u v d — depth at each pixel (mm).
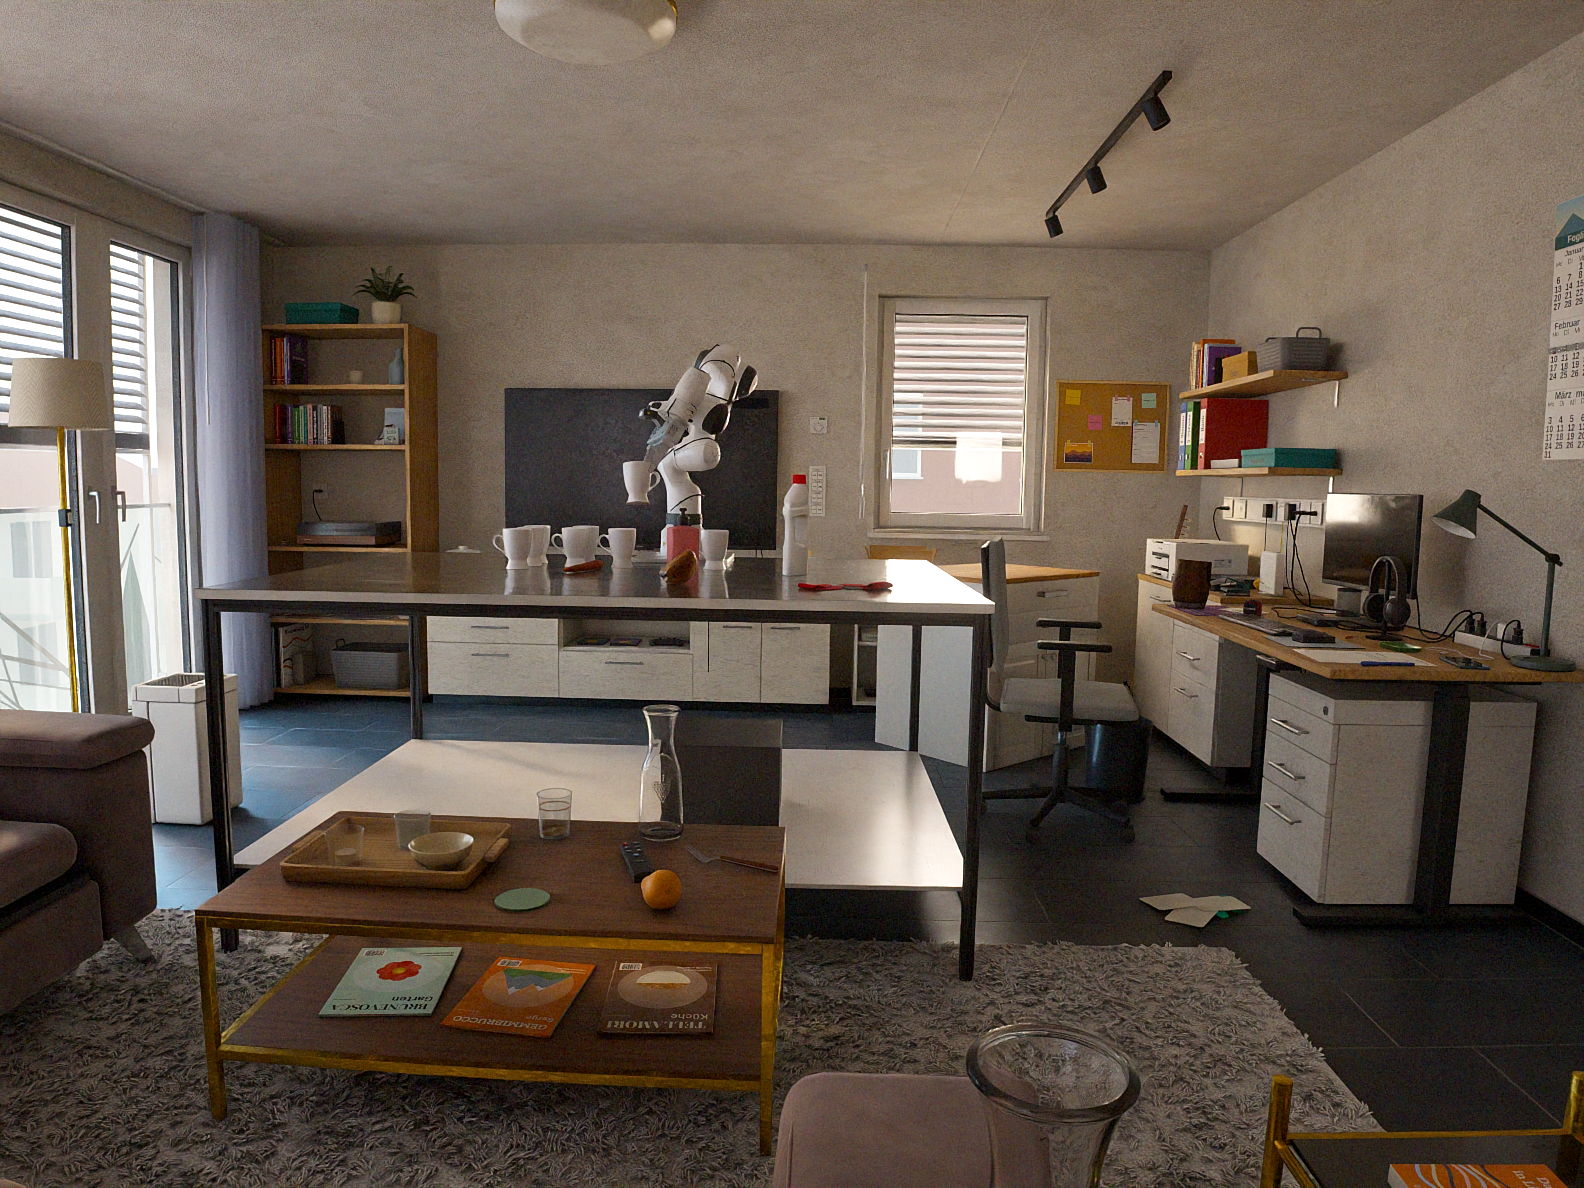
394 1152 1684
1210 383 4573
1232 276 4925
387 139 3672
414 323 5410
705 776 2665
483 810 2837
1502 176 2874
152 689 3226
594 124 3523
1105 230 4852
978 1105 889
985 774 4095
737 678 5092
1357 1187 1140
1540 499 2723
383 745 4372
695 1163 1683
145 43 2792
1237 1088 1905
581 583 2541
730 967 2099
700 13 2659
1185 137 3516
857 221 4807
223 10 2604
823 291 5308
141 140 3627
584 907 1762
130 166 3934
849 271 5292
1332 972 2393
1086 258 5236
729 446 5336
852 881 2375
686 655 5091
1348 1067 1982
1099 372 5294
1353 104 3133
